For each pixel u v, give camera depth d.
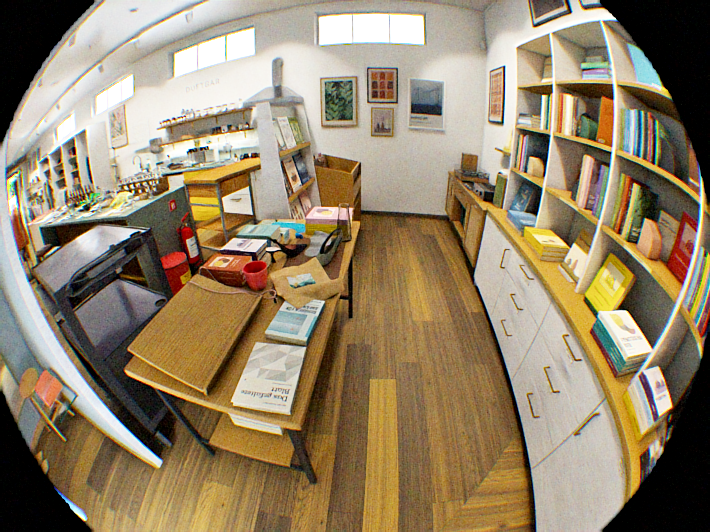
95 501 0.594
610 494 0.309
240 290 1.167
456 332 1.981
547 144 1.574
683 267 0.426
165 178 2.293
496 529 0.740
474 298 2.332
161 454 1.082
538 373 1.136
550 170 1.333
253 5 2.393
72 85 2.313
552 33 0.874
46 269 0.772
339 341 1.948
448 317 2.133
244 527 0.824
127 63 2.960
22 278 0.420
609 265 0.891
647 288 0.732
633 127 0.551
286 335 0.902
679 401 0.265
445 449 1.204
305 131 2.338
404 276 2.668
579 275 1.108
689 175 0.286
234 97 3.456
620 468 0.346
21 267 0.415
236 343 0.880
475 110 3.117
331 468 1.151
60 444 0.797
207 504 0.893
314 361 0.839
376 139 3.562
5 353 0.595
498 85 2.459
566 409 0.821
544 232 1.471
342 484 1.073
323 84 3.240
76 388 0.646
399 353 1.834
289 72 3.209
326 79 3.199
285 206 1.902
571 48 0.881
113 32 1.534
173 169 3.670
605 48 0.630
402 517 0.901
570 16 0.791
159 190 2.250
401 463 1.161
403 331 2.020
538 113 1.628
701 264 0.248
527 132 1.732
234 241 1.410
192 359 0.756
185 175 3.562
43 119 2.748
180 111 3.613
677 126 0.298
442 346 1.868
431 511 0.910
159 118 3.690
